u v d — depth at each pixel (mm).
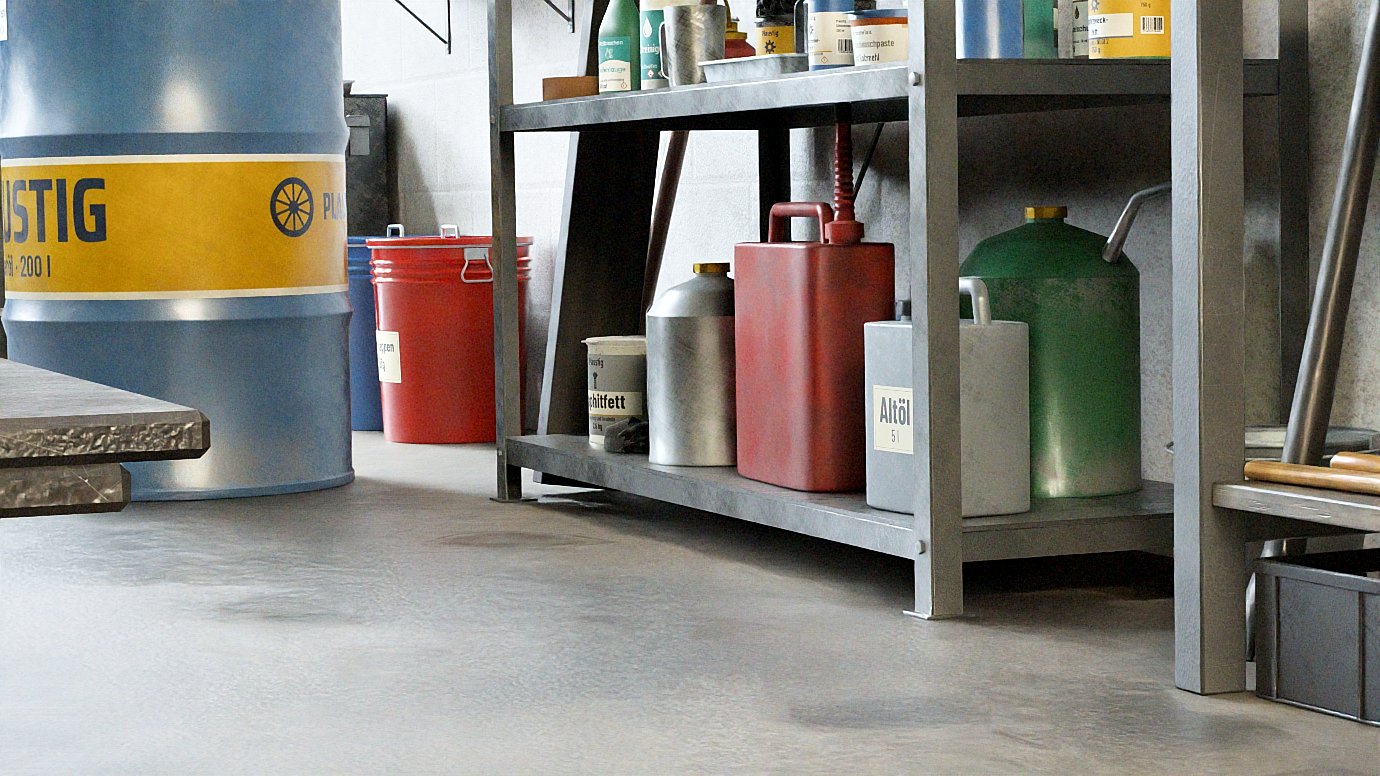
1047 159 4022
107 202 4684
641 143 4725
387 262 5741
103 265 4693
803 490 3685
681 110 3880
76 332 4714
